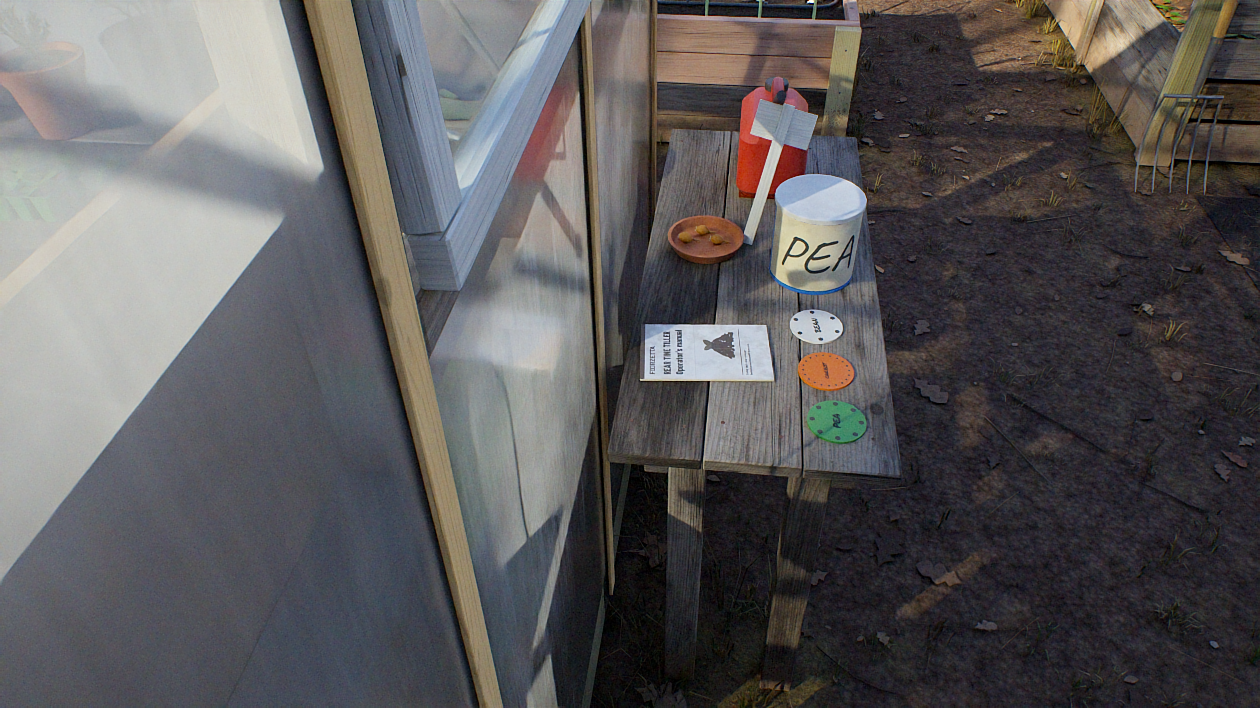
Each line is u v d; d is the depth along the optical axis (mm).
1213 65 3119
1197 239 3009
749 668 1838
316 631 511
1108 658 1845
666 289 1624
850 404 1391
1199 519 2116
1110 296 2777
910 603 1952
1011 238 3027
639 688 1802
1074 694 1788
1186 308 2727
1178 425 2351
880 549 2054
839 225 1513
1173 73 3156
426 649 756
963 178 3336
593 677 1795
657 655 1863
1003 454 2278
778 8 3416
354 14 488
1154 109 3284
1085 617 1918
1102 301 2759
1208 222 3088
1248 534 2080
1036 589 1974
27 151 1889
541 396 2025
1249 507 2140
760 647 1873
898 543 2066
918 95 3880
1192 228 3062
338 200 485
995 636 1889
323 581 537
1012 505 2153
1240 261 2902
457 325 716
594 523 1727
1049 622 1911
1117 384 2474
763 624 1915
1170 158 3345
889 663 1843
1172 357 2555
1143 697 1775
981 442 2311
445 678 785
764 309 1576
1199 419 2351
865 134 3526
